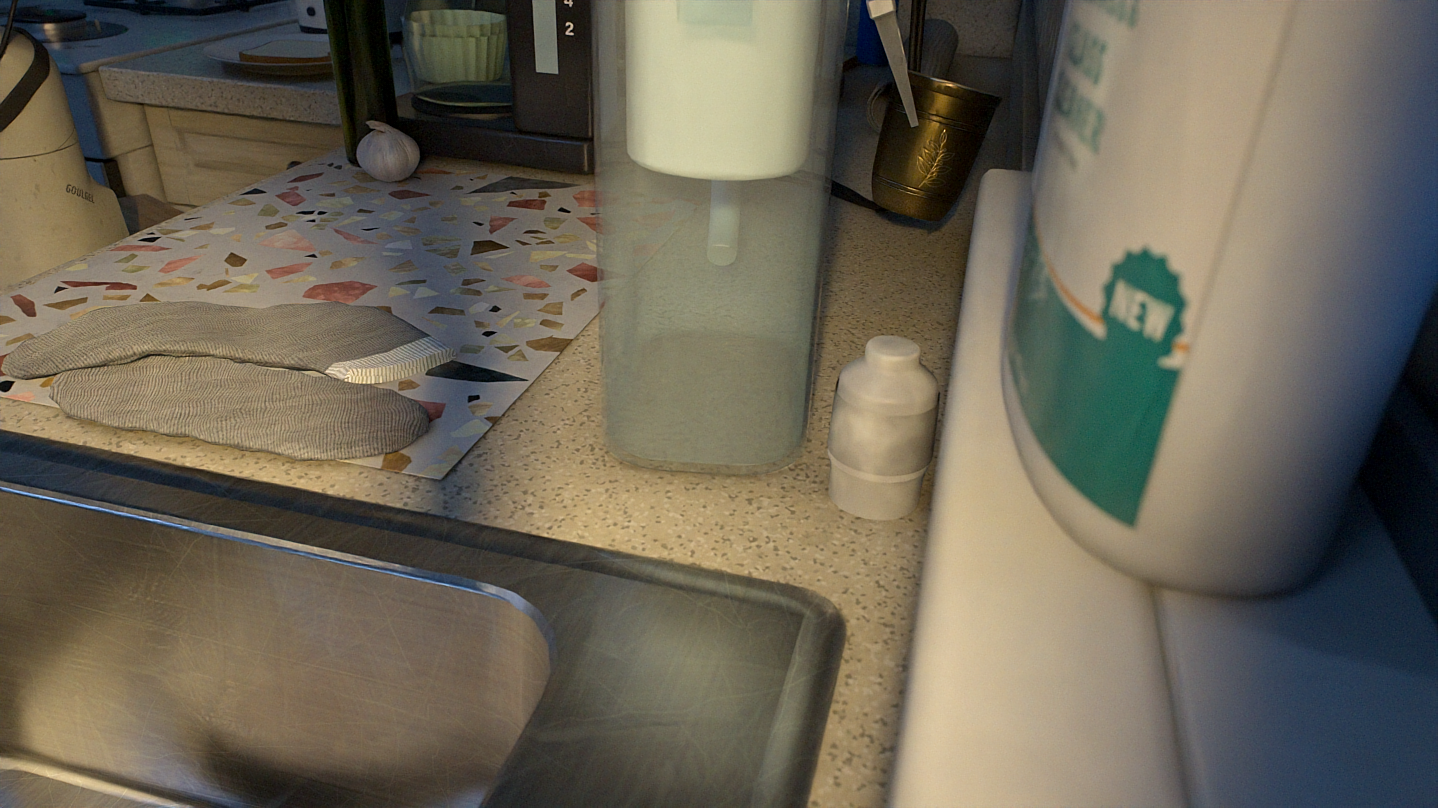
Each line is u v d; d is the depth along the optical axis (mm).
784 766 327
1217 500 176
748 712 349
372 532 429
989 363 277
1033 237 229
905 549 439
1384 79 140
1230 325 162
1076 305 192
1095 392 187
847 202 868
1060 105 214
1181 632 183
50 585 469
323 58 1219
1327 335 159
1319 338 159
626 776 323
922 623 187
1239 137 151
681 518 452
